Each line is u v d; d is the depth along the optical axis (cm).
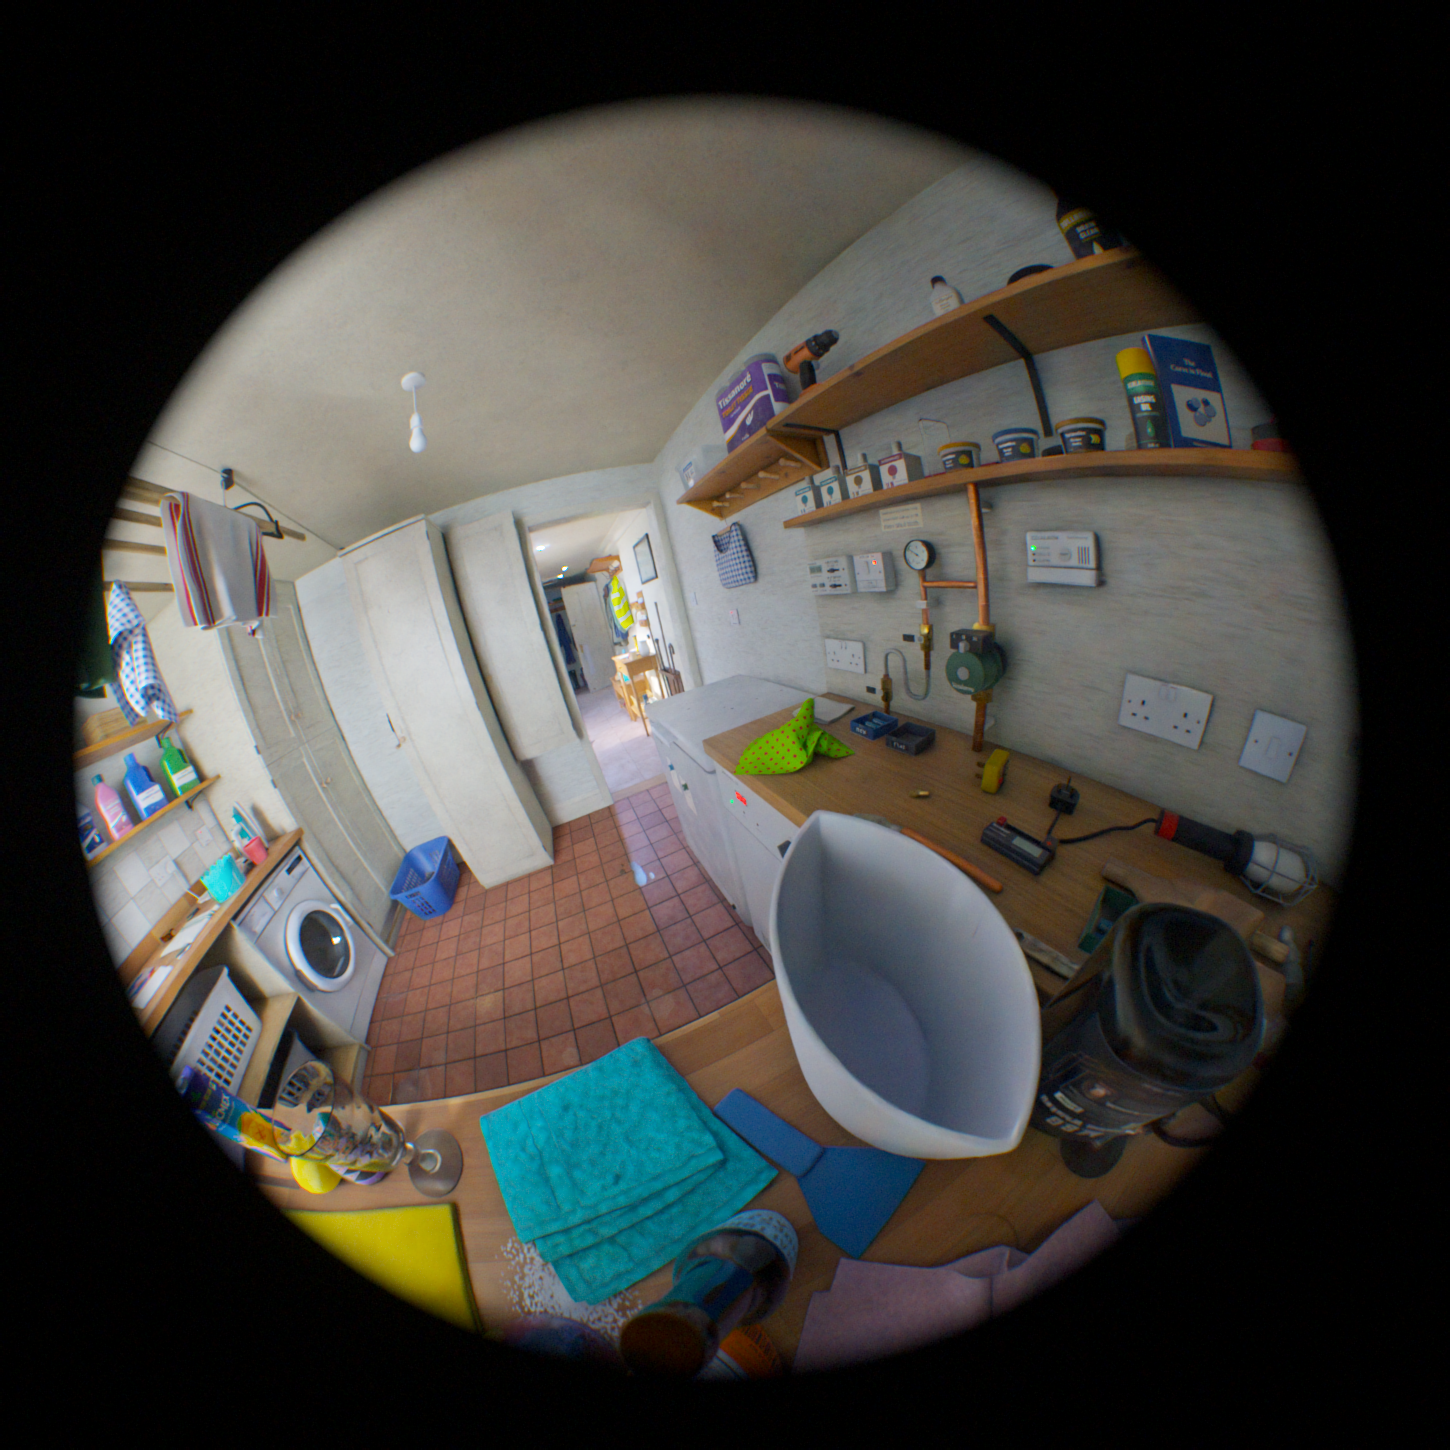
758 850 87.6
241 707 72.2
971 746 61.9
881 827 22.8
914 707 78.2
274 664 97.4
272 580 42.9
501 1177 12.3
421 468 99.7
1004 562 45.7
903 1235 7.2
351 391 38.9
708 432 131.2
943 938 19.2
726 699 143.5
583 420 119.2
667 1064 24.4
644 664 342.0
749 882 106.1
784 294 56.8
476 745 161.2
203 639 52.3
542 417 105.1
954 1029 16.4
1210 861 17.7
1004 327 22.6
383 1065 71.7
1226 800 18.2
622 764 314.2
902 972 24.6
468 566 158.2
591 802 246.5
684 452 156.6
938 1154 7.3
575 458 157.4
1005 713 56.2
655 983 118.7
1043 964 22.3
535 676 194.1
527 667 190.5
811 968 29.7
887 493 54.6
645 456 182.7
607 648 631.8
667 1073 22.9
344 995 83.2
